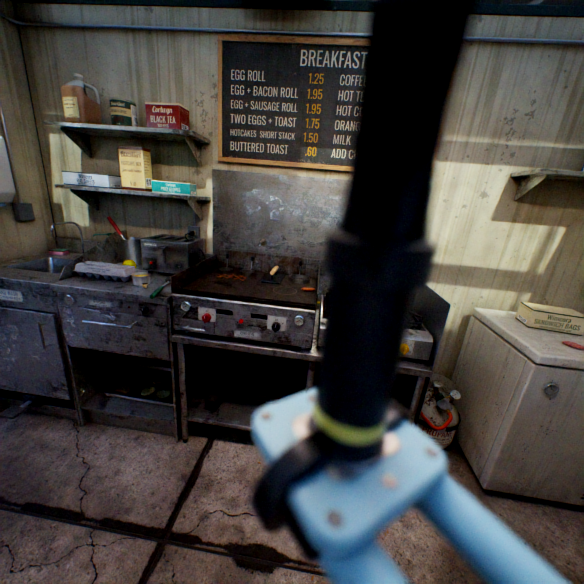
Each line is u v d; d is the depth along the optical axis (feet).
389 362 0.293
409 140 0.224
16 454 4.834
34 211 5.919
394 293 0.265
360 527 0.269
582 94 4.552
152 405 5.550
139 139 5.597
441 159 5.071
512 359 4.378
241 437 5.558
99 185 5.342
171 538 3.864
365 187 0.247
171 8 4.869
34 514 4.017
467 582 3.672
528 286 5.555
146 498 4.329
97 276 4.872
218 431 5.651
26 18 5.186
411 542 4.058
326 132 5.107
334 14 4.624
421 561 3.849
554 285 5.491
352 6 4.552
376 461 0.334
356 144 0.242
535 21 4.352
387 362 0.292
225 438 5.505
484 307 5.785
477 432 5.031
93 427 5.494
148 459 4.948
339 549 0.258
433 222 5.408
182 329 4.500
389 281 0.251
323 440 0.340
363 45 4.635
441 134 0.219
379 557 0.270
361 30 4.645
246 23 4.805
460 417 5.616
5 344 5.006
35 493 4.266
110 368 6.063
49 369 5.061
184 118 4.958
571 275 5.399
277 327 4.219
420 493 0.314
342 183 5.386
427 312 4.657
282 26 4.757
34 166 5.816
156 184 5.189
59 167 5.967
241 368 6.746
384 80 0.222
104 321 4.631
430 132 0.220
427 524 4.307
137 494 4.374
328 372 0.318
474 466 5.007
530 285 5.545
